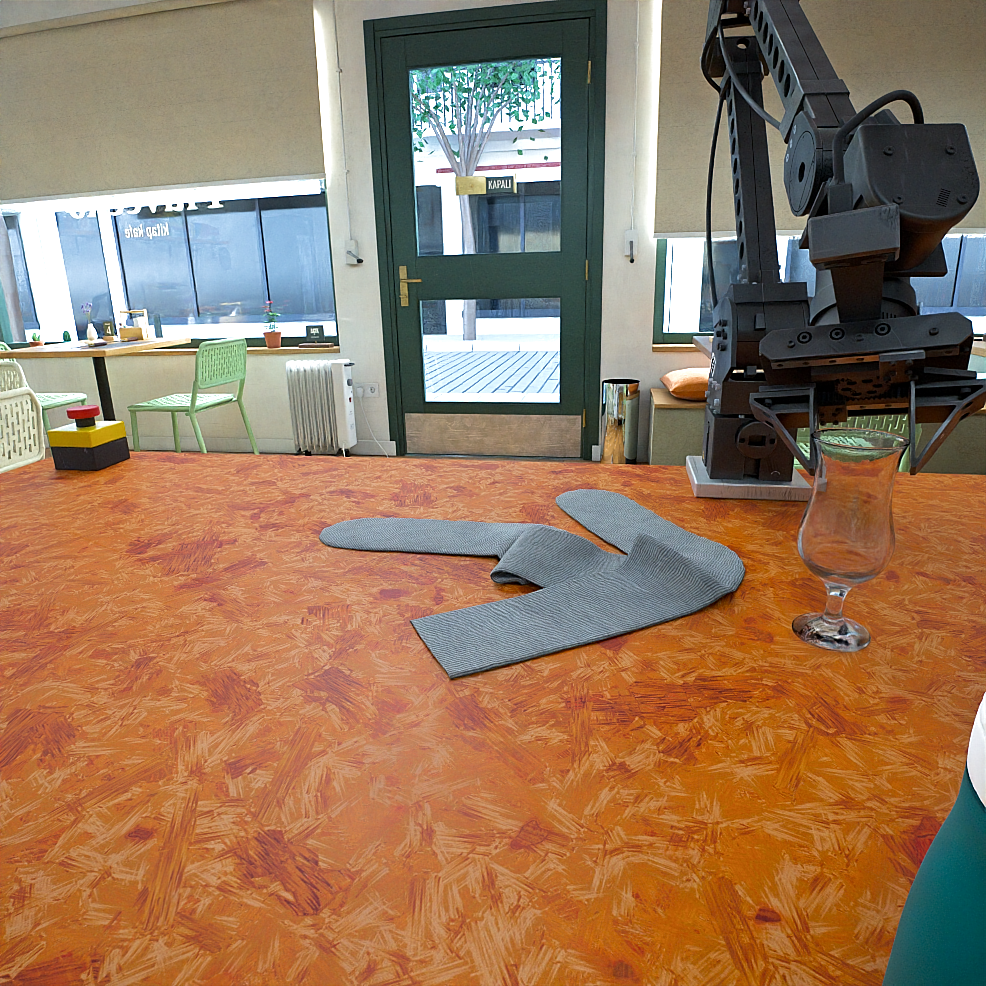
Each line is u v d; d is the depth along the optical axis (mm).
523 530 614
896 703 362
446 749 338
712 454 708
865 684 380
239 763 331
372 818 295
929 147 364
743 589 501
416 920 246
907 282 414
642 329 3613
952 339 359
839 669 395
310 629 460
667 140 3274
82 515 704
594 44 3239
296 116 3568
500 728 353
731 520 642
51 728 358
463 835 284
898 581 505
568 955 231
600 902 251
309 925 244
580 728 351
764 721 352
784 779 310
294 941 238
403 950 234
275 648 436
